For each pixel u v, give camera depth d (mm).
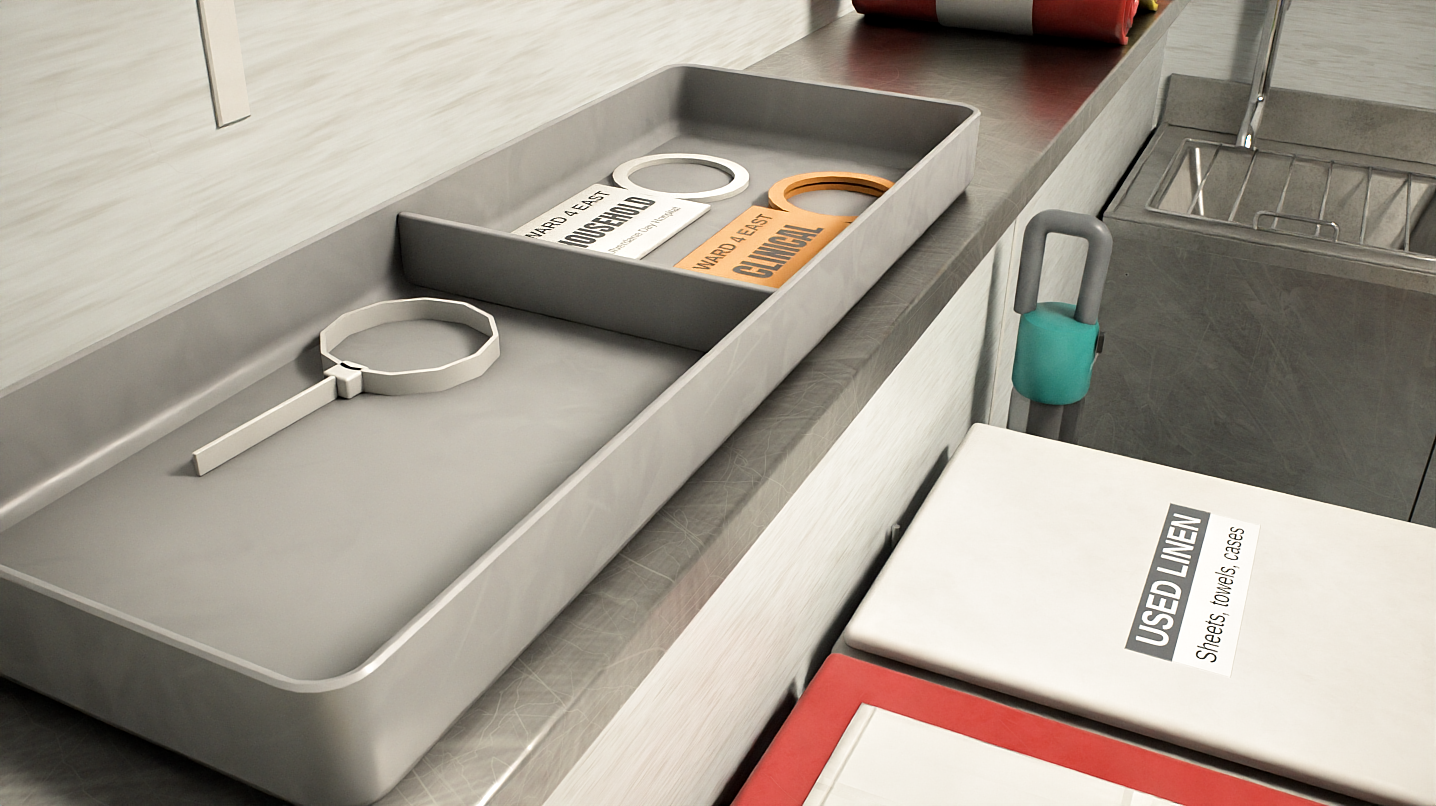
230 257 439
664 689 892
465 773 263
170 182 408
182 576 312
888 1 833
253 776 251
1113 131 2175
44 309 377
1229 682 1113
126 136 389
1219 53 2516
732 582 968
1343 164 2399
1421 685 1113
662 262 484
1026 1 792
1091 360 1527
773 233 497
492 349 409
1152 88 2511
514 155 508
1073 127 677
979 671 1126
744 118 611
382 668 241
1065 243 1984
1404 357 2053
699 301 412
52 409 339
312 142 462
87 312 391
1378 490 2163
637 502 327
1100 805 984
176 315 370
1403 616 1196
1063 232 1474
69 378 342
